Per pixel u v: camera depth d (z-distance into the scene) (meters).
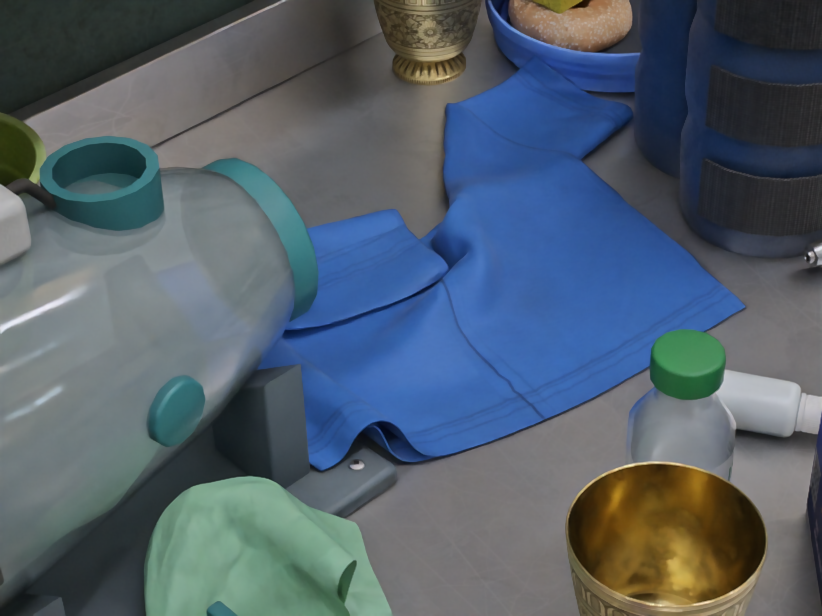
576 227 1.013
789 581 0.794
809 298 0.958
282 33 1.135
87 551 0.804
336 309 0.950
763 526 0.701
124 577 0.791
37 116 1.019
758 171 0.951
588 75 1.122
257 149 1.093
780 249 0.980
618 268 0.981
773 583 0.793
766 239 0.976
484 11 1.226
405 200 1.044
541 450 0.867
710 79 0.932
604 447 0.868
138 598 0.780
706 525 0.739
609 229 1.010
